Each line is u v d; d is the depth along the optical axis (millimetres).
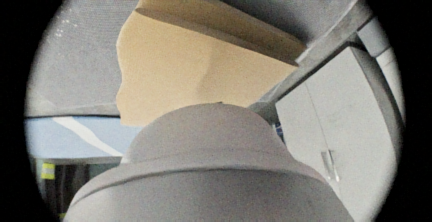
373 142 1163
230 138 50
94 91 198
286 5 124
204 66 128
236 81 153
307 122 1838
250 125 60
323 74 1616
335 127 1505
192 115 64
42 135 302
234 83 156
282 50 149
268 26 130
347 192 1359
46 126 262
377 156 1125
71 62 147
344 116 1415
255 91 177
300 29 149
